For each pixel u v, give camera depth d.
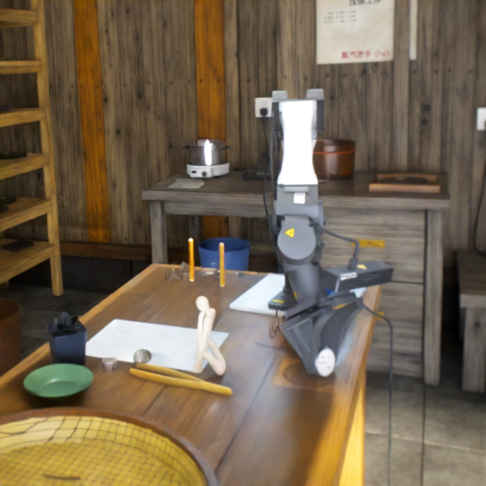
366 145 3.048
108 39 3.479
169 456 0.825
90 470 0.832
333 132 3.089
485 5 2.750
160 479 0.806
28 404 1.014
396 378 2.589
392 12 2.896
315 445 0.868
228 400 0.995
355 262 0.973
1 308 2.833
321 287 1.043
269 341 1.197
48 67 3.657
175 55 3.341
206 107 3.323
